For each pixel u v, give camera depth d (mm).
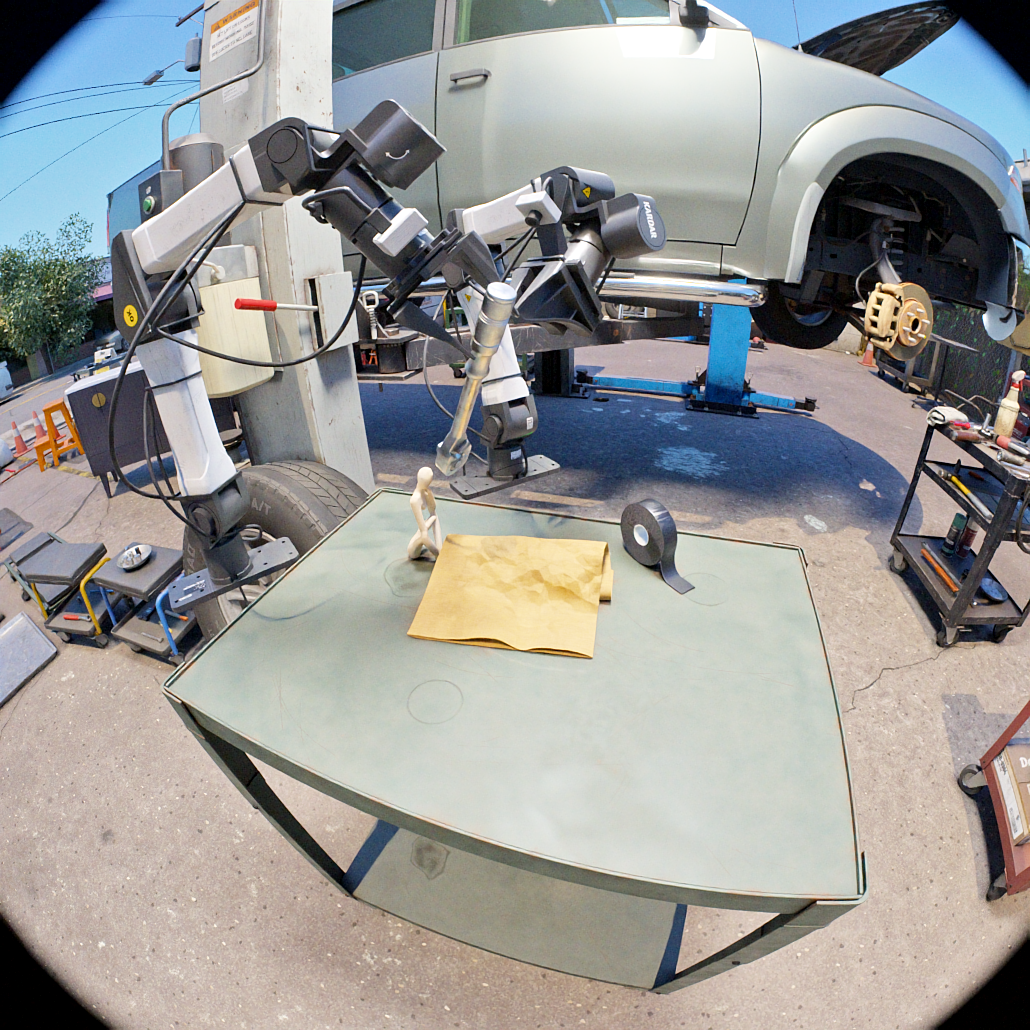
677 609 540
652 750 379
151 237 352
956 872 692
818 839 282
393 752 383
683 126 1164
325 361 1216
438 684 454
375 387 4792
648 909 719
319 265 1106
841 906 227
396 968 719
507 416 743
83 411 2400
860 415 3915
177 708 419
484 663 479
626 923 699
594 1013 631
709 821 314
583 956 646
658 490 2603
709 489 2602
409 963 732
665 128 1185
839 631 1567
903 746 1092
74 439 3606
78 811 881
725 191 1235
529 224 451
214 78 774
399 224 290
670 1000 636
